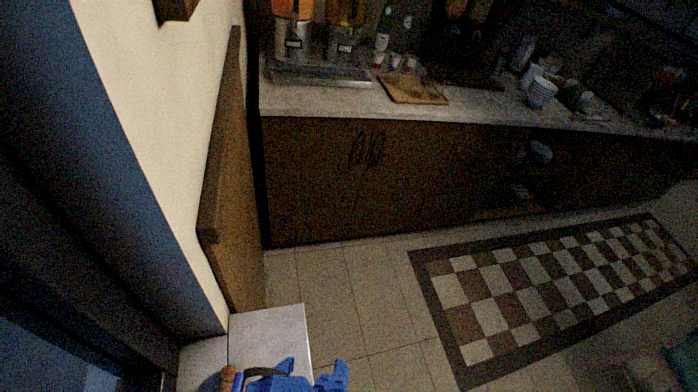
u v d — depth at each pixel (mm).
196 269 278
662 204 2963
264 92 961
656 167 2144
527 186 2324
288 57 1110
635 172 2085
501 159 1465
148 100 183
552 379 1395
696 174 3520
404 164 1289
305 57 1147
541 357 1467
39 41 107
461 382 1313
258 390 158
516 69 1692
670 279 2116
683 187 3468
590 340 1592
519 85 1576
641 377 1480
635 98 1689
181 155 252
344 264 1621
